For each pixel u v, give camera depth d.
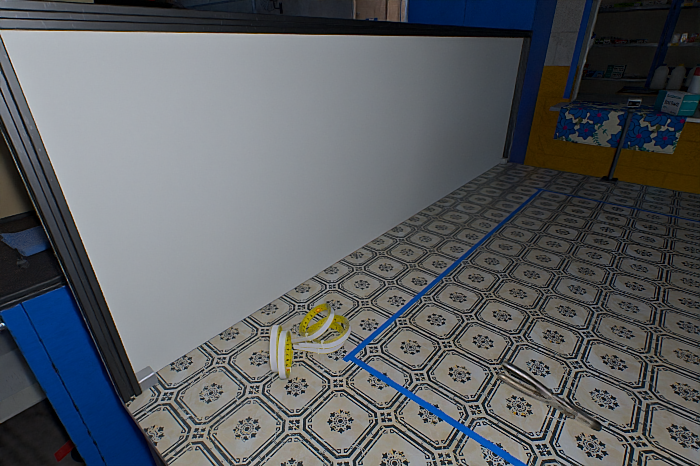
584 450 0.557
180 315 0.709
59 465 1.324
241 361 0.725
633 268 1.002
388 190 1.154
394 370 0.700
